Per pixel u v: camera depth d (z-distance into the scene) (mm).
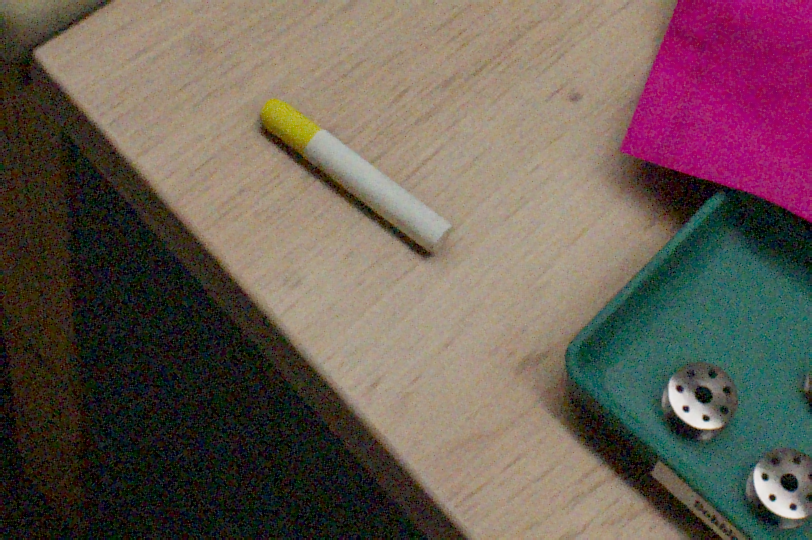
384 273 742
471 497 701
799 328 751
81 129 771
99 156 772
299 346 723
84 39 777
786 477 711
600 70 805
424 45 799
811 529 709
